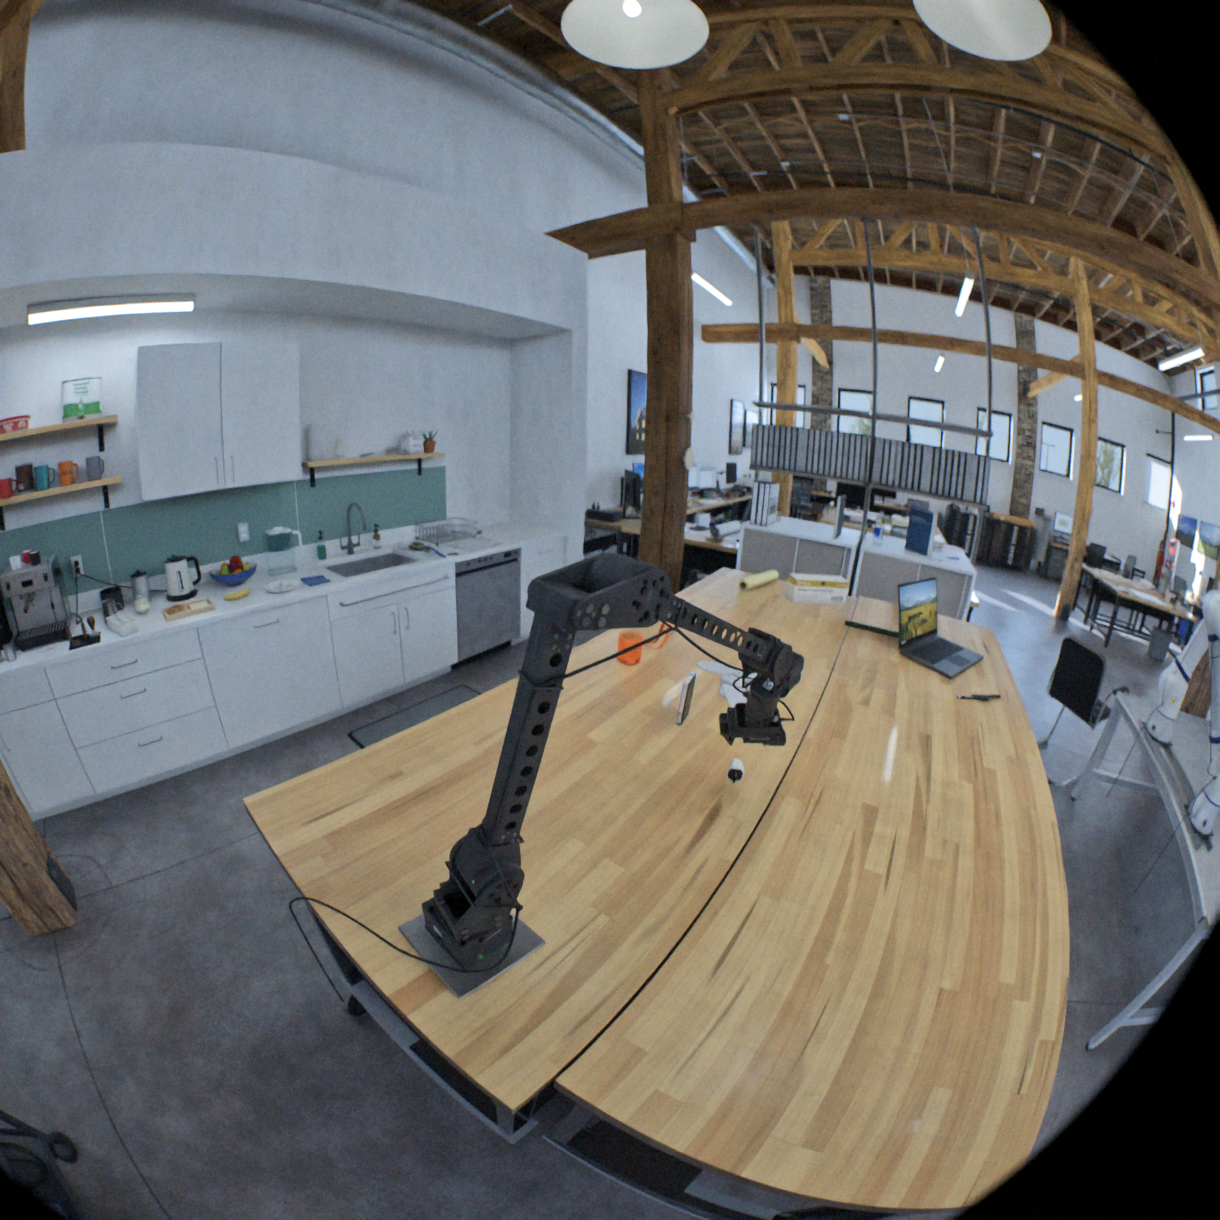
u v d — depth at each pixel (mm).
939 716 991
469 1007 457
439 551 3206
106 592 2007
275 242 1772
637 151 3809
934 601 1477
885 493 8343
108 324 1749
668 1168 418
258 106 1942
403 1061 892
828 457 2608
